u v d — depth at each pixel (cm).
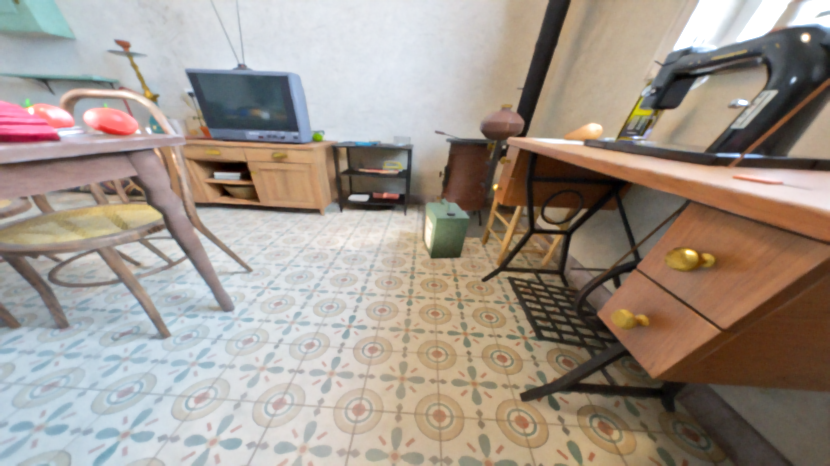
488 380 75.1
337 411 65.7
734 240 25.5
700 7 76.6
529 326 95.8
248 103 144.1
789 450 51.3
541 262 140.4
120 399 66.4
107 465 54.1
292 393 69.5
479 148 149.8
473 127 186.8
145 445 57.6
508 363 80.7
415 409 66.9
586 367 58.6
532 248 155.7
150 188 63.9
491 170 144.2
